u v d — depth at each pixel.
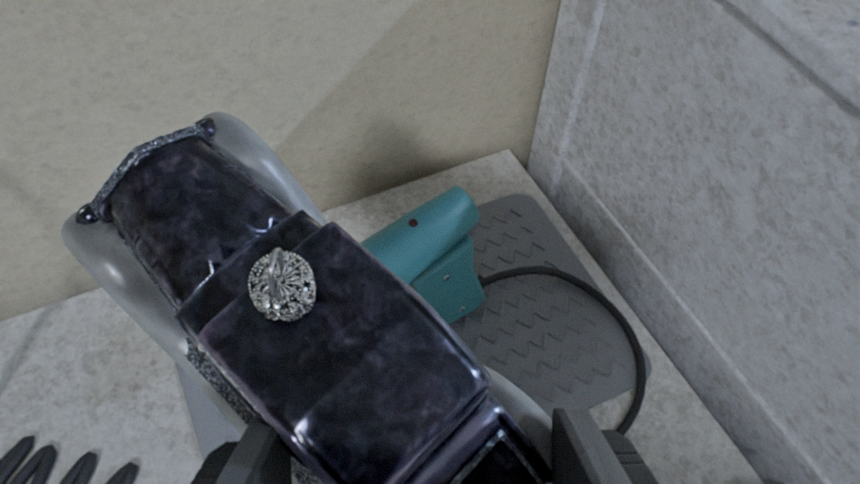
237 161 0.173
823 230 0.304
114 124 0.361
